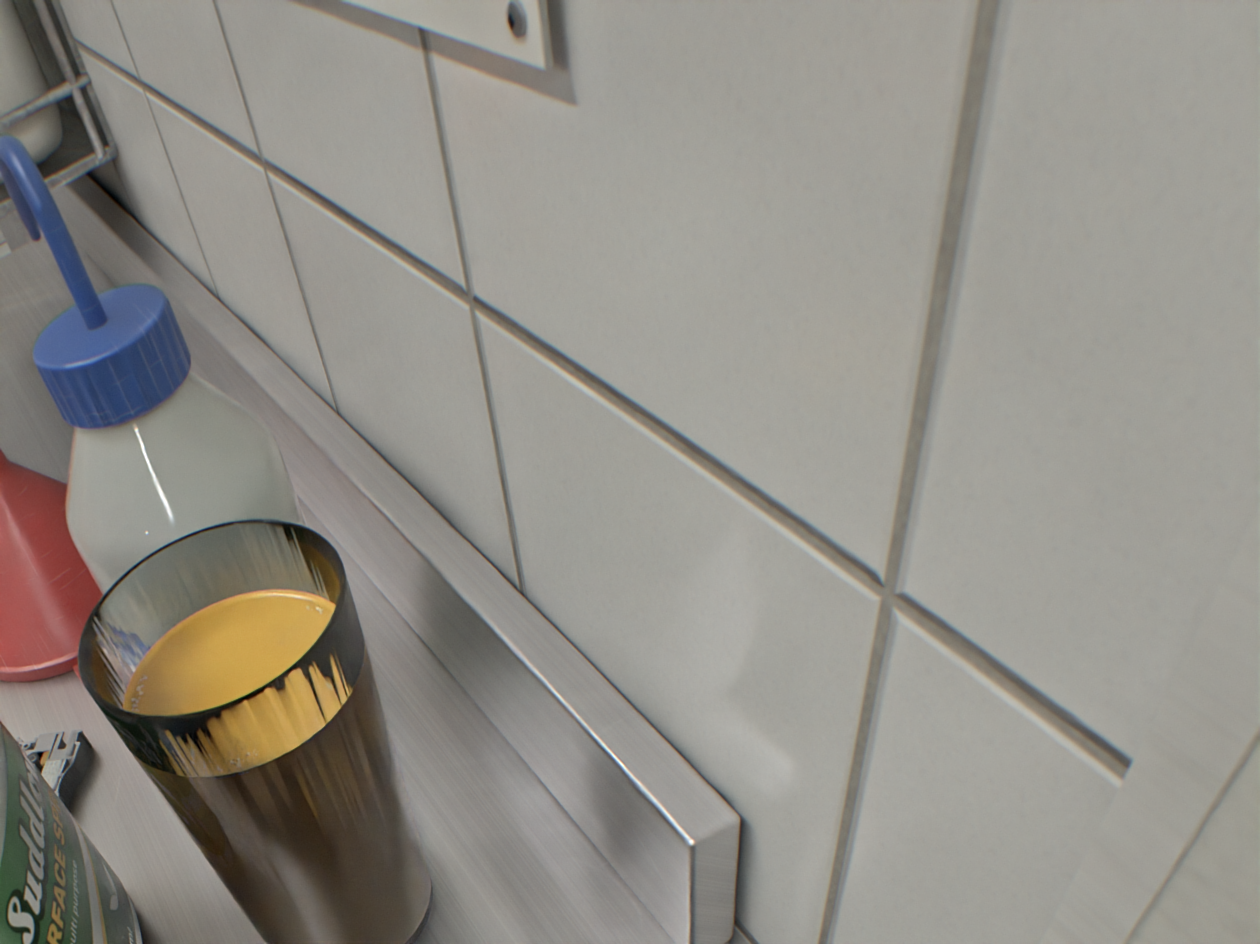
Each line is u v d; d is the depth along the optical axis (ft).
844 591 0.613
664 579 0.816
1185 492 0.384
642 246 0.618
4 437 2.049
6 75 1.714
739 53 0.471
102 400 0.962
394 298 1.022
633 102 0.555
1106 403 0.395
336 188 1.007
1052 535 0.452
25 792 1.008
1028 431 0.436
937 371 0.465
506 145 0.694
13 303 2.406
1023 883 0.593
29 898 0.957
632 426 0.740
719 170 0.524
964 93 0.382
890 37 0.397
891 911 0.748
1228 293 0.333
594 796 1.047
